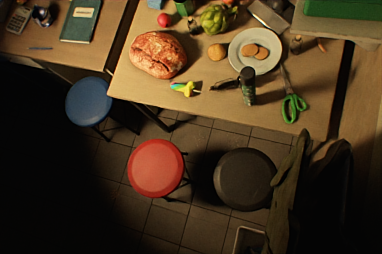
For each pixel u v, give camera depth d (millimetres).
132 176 1480
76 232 1942
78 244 1919
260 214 1729
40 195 2068
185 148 1929
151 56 1188
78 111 1644
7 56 1572
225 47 1227
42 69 1778
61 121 2186
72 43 1404
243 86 968
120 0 1407
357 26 698
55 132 2173
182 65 1218
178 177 1433
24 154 2185
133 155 1513
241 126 1886
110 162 2018
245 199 1335
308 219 703
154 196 1439
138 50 1226
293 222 457
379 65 758
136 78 1280
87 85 1675
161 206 1865
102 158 2038
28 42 1464
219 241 1739
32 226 2021
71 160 2086
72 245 1926
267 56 1170
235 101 1158
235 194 1350
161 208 1863
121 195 1941
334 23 712
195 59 1242
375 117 694
